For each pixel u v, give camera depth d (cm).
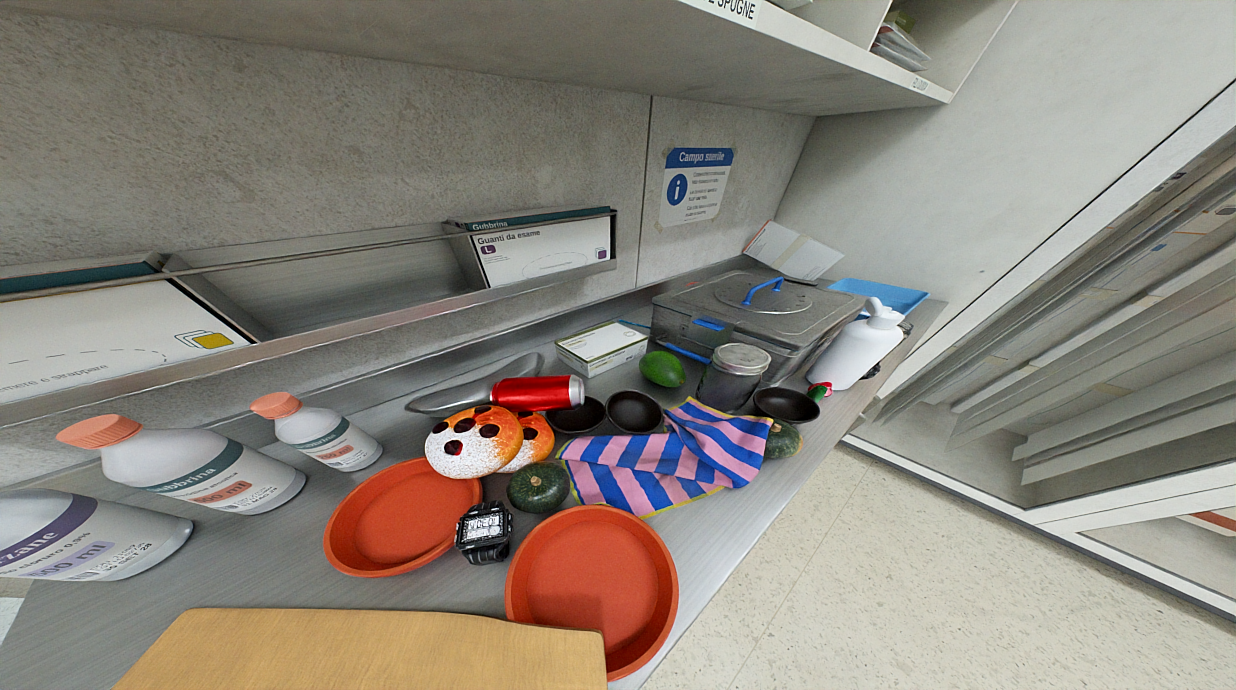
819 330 45.2
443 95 33.0
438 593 27.8
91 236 25.2
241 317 30.9
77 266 22.8
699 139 58.9
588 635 21.5
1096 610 86.6
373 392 48.0
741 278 65.3
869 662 78.6
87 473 33.1
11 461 30.2
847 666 78.1
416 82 31.2
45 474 31.9
